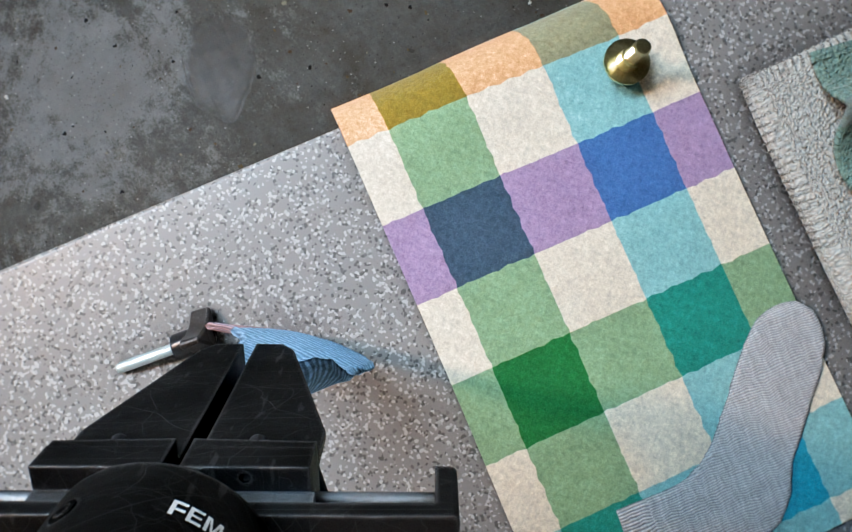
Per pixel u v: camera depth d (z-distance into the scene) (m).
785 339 0.498
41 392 0.481
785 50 0.516
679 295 0.500
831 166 0.492
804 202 0.493
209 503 0.158
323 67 1.410
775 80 0.493
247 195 0.494
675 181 0.504
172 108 1.393
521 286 0.495
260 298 0.491
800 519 0.495
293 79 1.406
